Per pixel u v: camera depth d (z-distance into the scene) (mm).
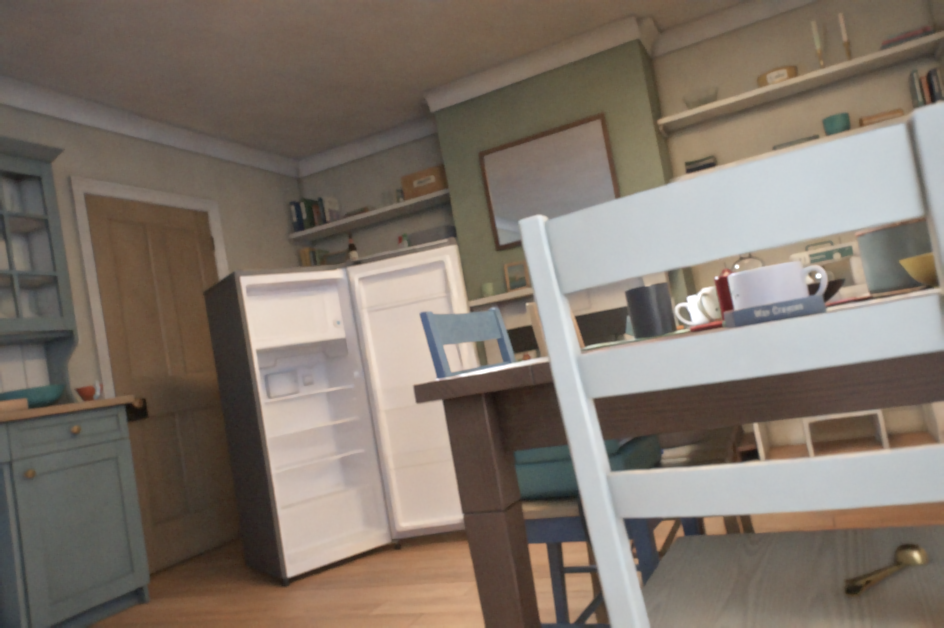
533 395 982
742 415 873
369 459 3330
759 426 3760
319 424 3531
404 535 3209
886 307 600
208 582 3299
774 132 4055
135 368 3836
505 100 4322
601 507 726
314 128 4721
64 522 2870
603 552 732
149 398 3865
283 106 4285
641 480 710
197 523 3992
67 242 3616
